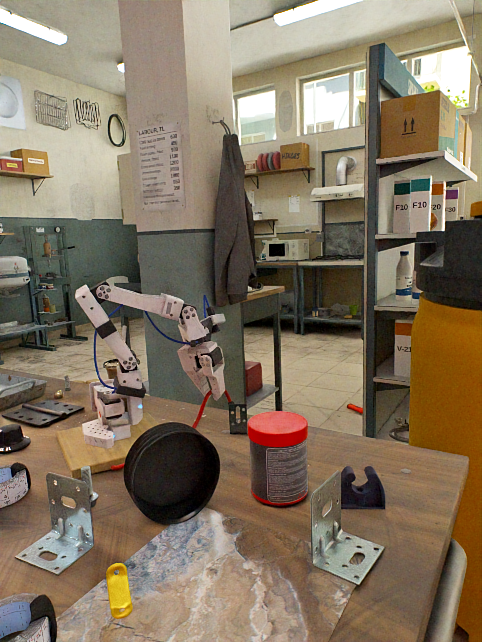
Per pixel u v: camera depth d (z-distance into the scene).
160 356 2.377
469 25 4.826
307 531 0.529
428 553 0.486
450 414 1.292
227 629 0.399
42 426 0.868
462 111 4.983
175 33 2.007
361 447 0.730
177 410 0.920
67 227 6.264
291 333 5.811
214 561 0.482
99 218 6.711
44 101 5.876
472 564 1.282
